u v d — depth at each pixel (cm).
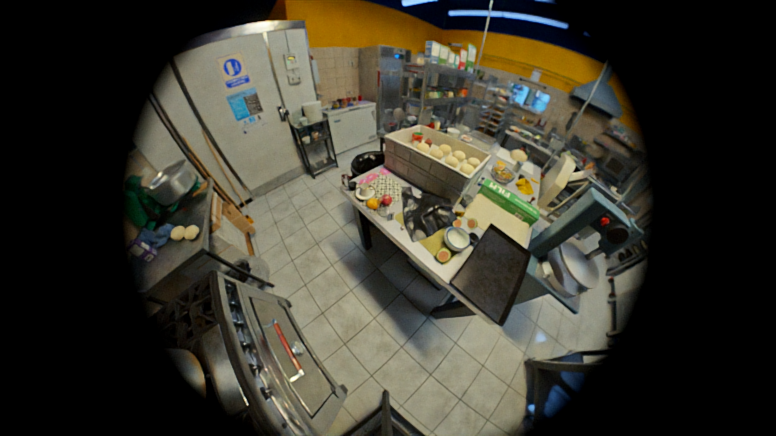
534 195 97.0
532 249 73.3
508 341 97.0
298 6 119.8
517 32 194.9
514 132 209.4
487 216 80.7
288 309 104.6
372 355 96.7
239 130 140.8
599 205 37.1
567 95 201.8
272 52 113.1
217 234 92.6
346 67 241.4
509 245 65.0
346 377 83.7
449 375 84.7
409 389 79.0
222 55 79.8
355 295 130.0
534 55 204.2
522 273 53.7
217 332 36.0
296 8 120.6
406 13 219.1
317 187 227.2
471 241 65.9
